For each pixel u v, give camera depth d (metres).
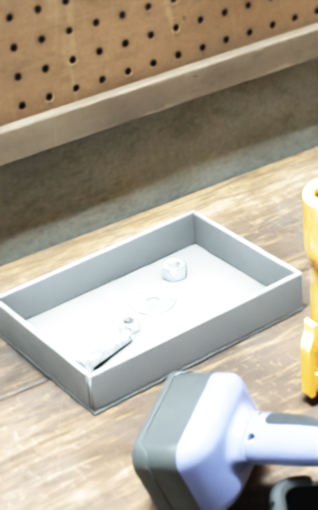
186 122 1.201
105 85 1.118
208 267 1.106
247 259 1.081
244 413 0.832
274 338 1.017
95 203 1.182
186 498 0.822
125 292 1.084
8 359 1.024
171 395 0.844
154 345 0.962
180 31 1.137
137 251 1.104
